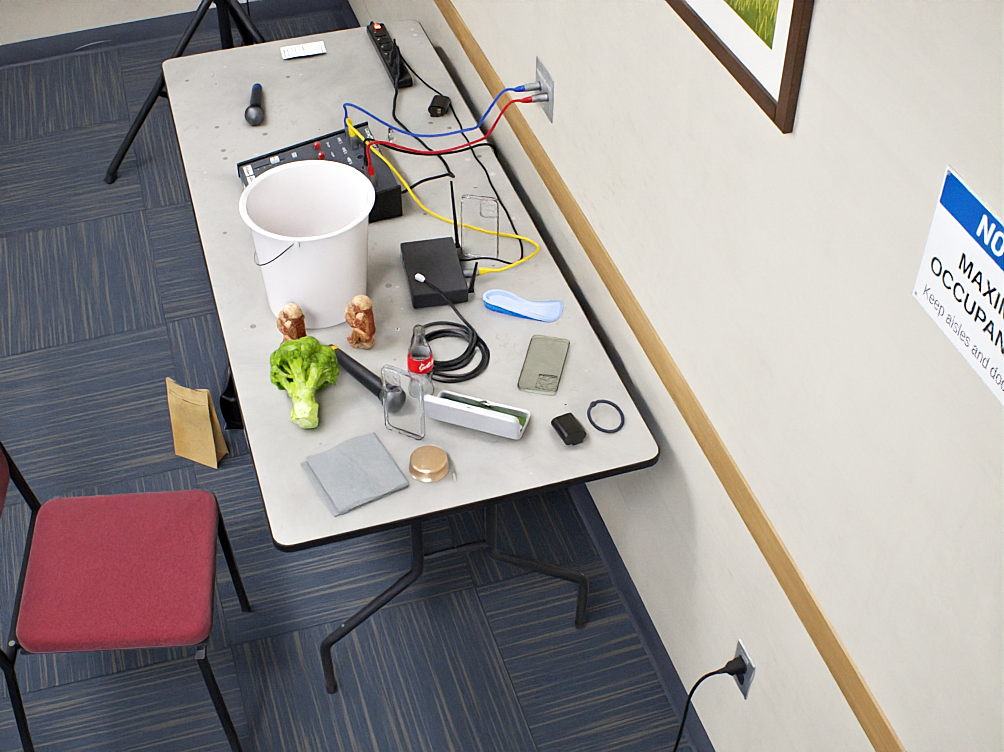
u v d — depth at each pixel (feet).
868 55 5.219
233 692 9.603
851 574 6.355
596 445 8.167
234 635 9.986
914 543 5.686
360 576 10.428
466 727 9.409
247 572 10.443
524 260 9.343
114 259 13.423
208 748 9.244
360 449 8.082
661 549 9.163
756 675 7.866
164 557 8.576
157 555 8.585
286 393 8.495
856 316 5.797
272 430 8.248
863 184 5.491
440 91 11.255
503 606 10.219
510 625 10.085
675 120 7.329
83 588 8.369
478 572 10.466
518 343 8.861
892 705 6.179
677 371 8.104
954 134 4.759
